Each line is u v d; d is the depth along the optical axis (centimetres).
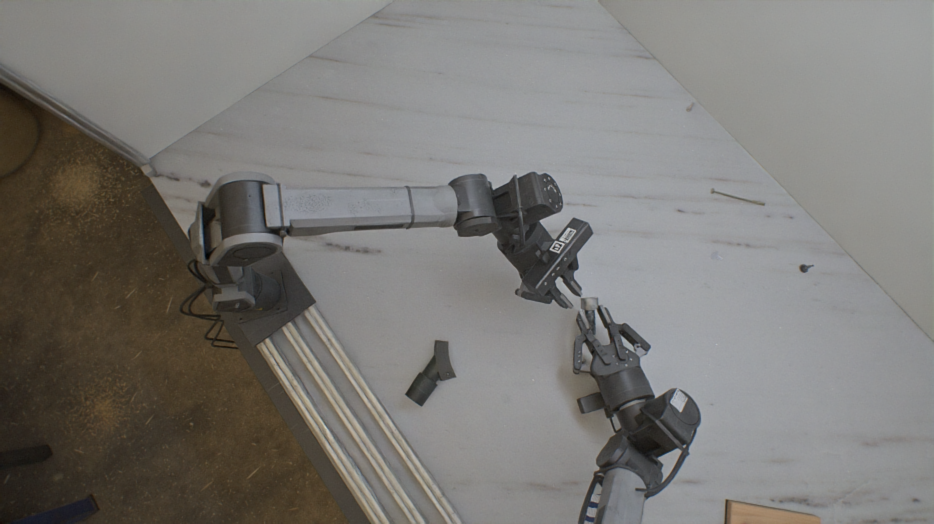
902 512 80.1
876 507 80.4
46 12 65.5
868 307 88.5
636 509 57.6
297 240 93.4
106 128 86.0
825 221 90.8
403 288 90.8
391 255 92.3
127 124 88.2
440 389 86.2
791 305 88.8
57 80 73.8
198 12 79.6
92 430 156.5
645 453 68.1
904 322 87.7
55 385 160.2
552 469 82.7
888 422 83.6
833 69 71.7
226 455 154.1
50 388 160.0
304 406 84.0
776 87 81.7
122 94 82.7
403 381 86.7
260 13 87.3
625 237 92.5
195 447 154.8
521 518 80.9
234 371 160.4
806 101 78.7
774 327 87.9
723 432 83.7
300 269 92.0
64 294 167.7
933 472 81.5
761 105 86.6
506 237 69.8
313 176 96.5
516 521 80.9
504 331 88.5
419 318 89.4
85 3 67.7
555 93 100.2
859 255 89.0
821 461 82.3
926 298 82.5
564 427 84.3
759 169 95.4
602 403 79.9
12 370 161.6
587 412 79.5
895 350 86.5
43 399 159.1
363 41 103.9
